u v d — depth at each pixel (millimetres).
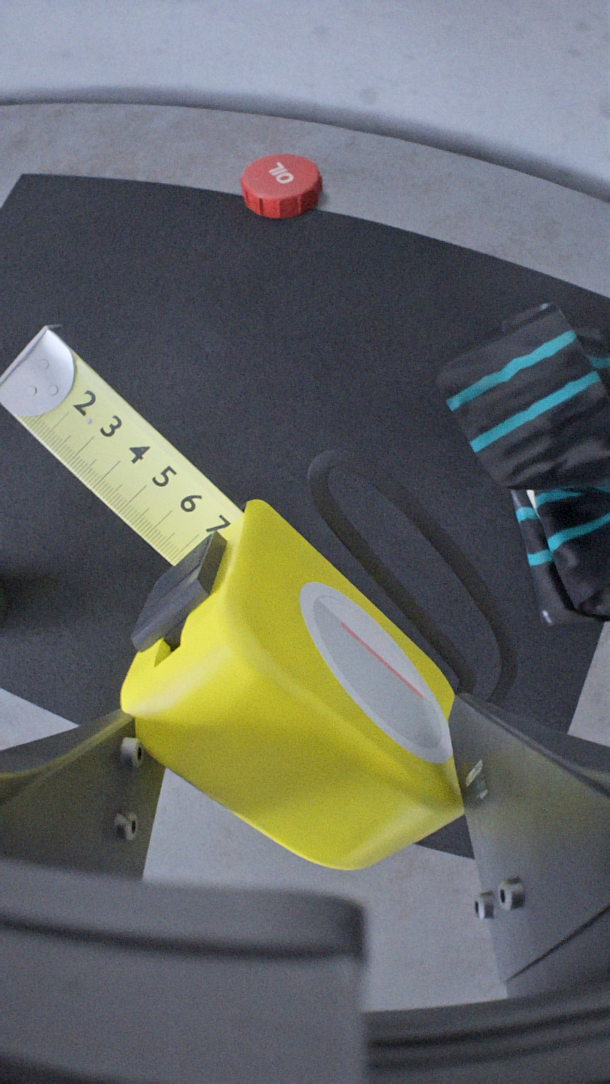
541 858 87
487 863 114
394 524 262
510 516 259
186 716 115
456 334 268
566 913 76
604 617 243
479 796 121
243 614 117
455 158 282
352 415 267
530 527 250
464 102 266
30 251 288
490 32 208
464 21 206
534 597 255
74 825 86
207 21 243
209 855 257
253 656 111
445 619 257
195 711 114
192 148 293
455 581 258
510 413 242
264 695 112
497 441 243
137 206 287
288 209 272
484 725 120
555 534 239
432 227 278
